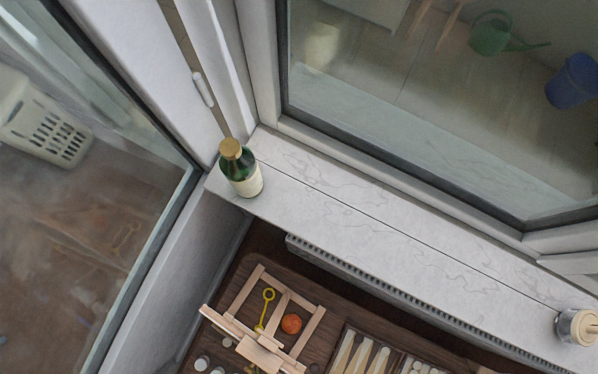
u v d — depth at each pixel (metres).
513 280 0.661
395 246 0.676
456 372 1.005
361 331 1.011
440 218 0.693
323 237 0.677
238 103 0.582
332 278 1.521
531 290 0.655
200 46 0.449
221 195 0.696
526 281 0.660
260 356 0.577
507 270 0.666
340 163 0.721
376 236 0.680
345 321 1.044
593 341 0.547
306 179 0.709
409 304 0.801
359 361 1.006
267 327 0.742
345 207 0.695
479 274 0.663
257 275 1.059
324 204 0.696
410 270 0.663
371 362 1.006
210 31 0.400
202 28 0.402
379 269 0.663
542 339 0.628
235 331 0.611
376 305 1.493
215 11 0.372
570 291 0.655
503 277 0.662
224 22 0.403
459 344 1.450
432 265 0.667
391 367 1.003
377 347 1.018
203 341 1.018
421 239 0.681
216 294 1.490
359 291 1.508
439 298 0.650
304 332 1.016
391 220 0.690
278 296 1.060
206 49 0.449
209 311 0.620
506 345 0.773
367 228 0.684
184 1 0.364
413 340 1.031
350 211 0.693
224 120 1.719
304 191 0.702
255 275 1.059
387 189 0.708
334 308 1.054
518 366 1.421
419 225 0.688
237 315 1.042
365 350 1.016
